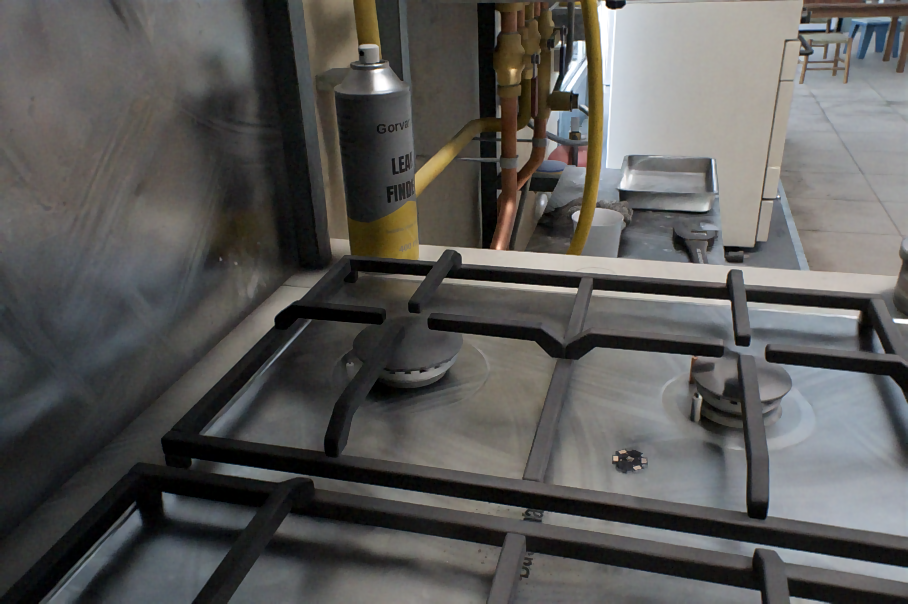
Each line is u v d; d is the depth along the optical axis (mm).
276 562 397
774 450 464
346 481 452
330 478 434
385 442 484
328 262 762
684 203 1246
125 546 412
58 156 445
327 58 828
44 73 431
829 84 5574
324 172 844
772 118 2479
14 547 426
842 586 342
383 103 662
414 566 391
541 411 508
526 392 529
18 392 432
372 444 482
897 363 462
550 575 383
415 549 401
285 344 598
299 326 624
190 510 434
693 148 2578
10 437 429
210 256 601
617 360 562
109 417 505
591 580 379
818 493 430
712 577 357
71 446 475
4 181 411
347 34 873
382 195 695
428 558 395
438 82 1221
